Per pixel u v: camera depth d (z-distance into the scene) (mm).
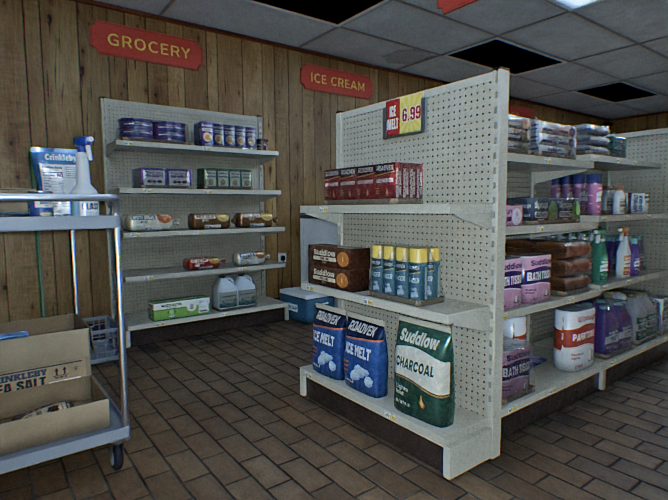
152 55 3465
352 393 1927
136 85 3427
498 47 4234
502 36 3984
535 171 2447
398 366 1741
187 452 1761
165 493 1509
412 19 3606
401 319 1787
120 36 3328
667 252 2882
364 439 1848
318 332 2158
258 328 3563
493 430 1688
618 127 7773
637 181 2990
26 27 3011
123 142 3063
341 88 4511
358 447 1787
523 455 1719
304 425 1971
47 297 3179
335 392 2079
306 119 4317
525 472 1609
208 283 3804
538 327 2671
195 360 2826
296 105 4244
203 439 1859
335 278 2024
